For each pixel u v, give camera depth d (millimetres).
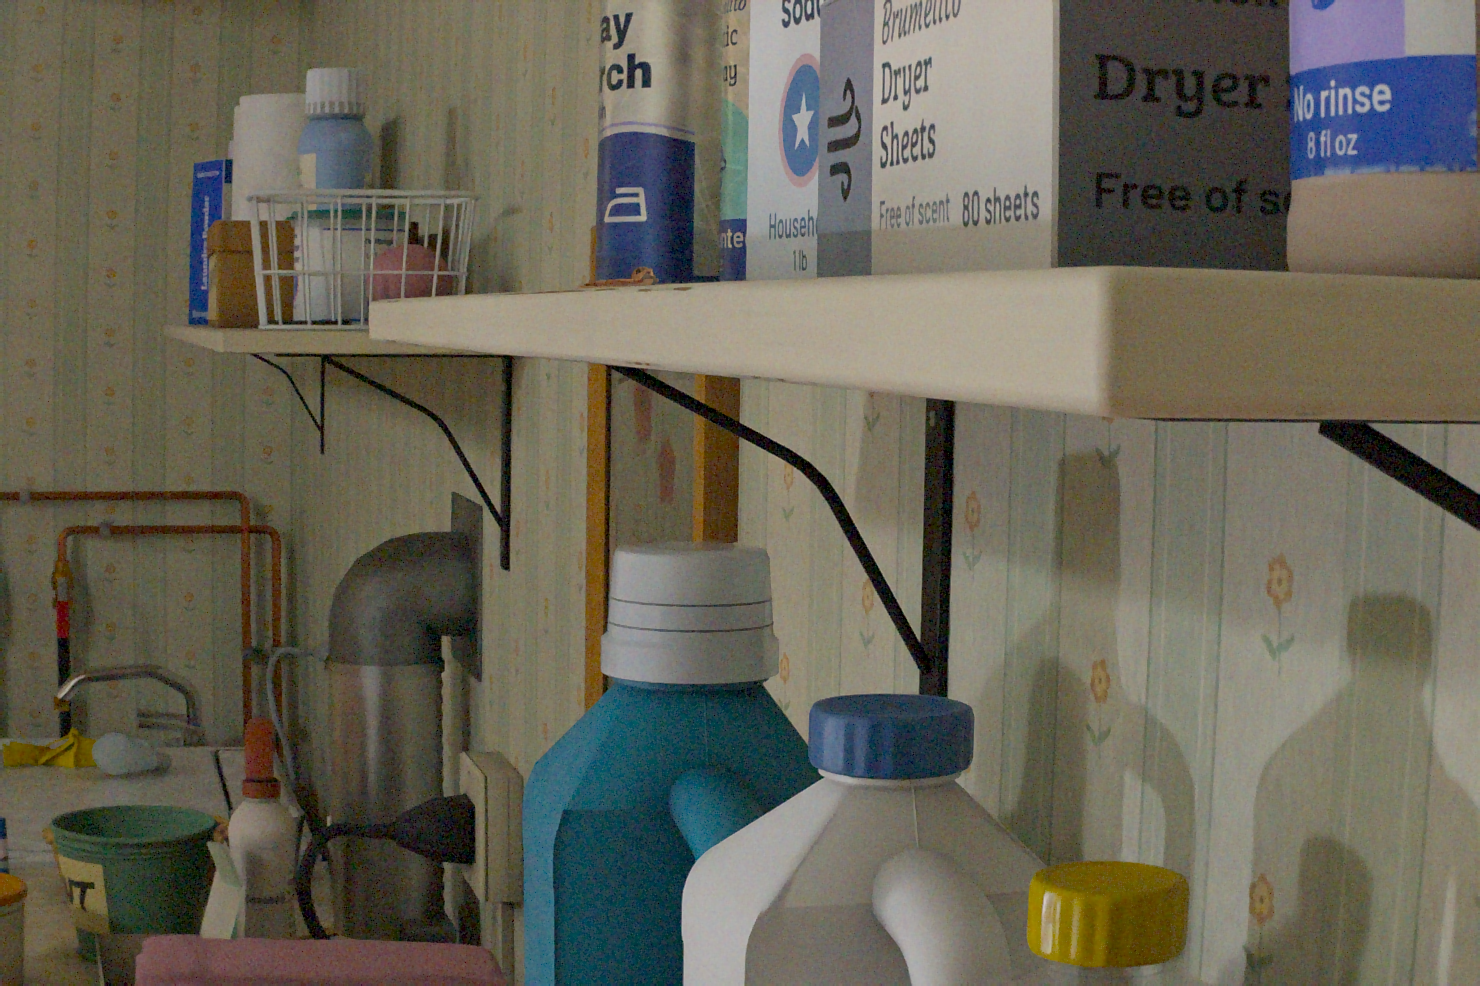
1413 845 623
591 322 558
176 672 3935
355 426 3180
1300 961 683
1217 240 416
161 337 3885
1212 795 743
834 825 618
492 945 2119
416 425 2574
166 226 3871
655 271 829
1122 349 278
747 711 810
